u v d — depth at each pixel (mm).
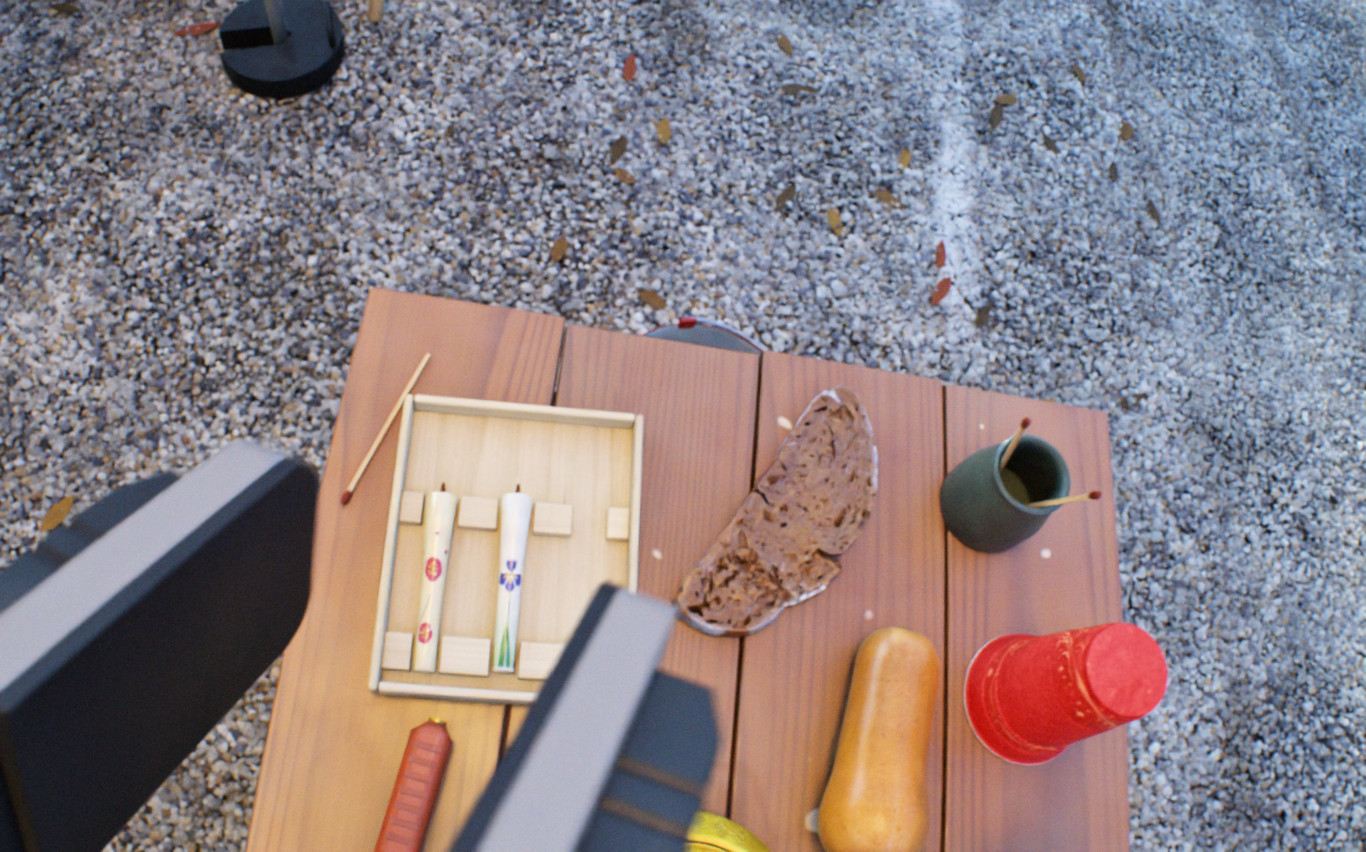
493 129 1613
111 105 1516
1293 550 1562
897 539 598
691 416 607
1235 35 2113
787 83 1761
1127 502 1556
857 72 1802
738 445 605
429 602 518
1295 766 1412
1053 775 556
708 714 76
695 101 1709
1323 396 1713
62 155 1463
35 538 1249
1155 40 2023
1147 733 1392
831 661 562
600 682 70
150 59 1559
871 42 1841
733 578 563
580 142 1638
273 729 496
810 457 593
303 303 1435
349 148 1563
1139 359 1662
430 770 478
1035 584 602
